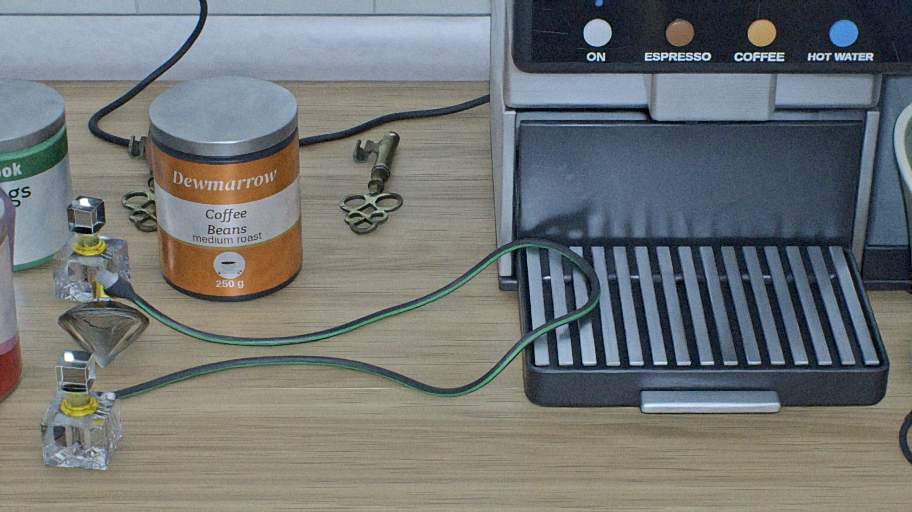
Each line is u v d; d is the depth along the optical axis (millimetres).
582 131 1491
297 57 1852
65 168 1596
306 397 1460
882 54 1337
